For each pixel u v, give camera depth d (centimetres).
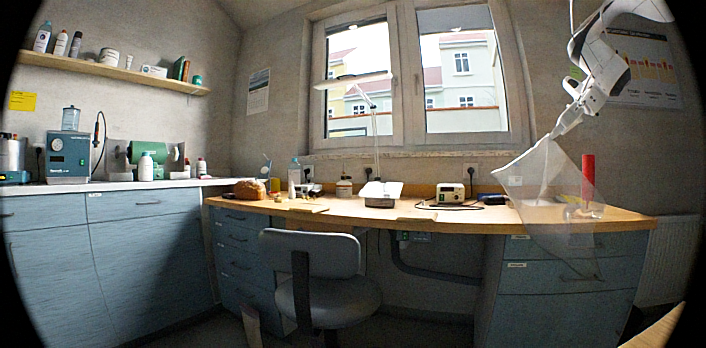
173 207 103.9
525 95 116.3
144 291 82.0
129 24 102.7
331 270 54.2
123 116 112.6
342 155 149.4
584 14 82.8
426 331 118.4
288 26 175.1
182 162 137.2
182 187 109.4
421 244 132.9
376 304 66.6
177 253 103.4
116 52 91.7
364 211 88.3
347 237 54.8
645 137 71.5
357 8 161.7
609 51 31.2
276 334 102.0
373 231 145.5
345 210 90.8
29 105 52.5
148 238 89.1
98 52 87.7
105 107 99.7
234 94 202.6
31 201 38.7
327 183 157.1
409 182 136.0
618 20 71.5
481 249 118.0
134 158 100.9
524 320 56.5
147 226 89.3
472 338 104.6
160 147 116.2
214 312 125.2
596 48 33.1
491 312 63.8
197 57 162.4
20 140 41.4
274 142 179.0
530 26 100.6
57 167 56.5
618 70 30.2
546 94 100.6
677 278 49.9
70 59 64.4
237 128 199.2
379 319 135.5
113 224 73.0
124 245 76.8
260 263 103.4
